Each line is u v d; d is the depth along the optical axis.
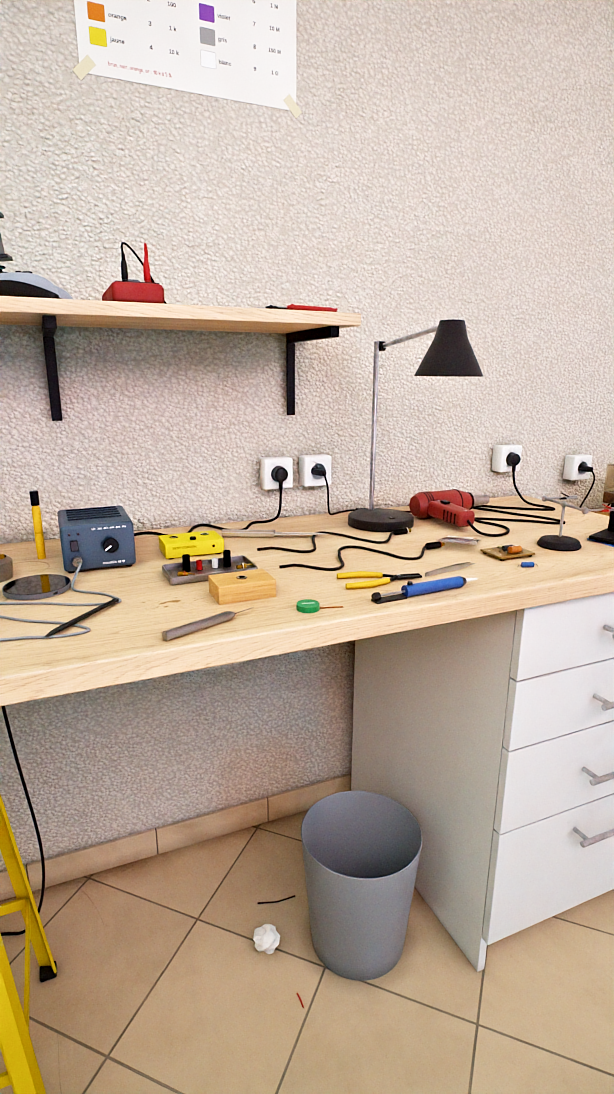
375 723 1.543
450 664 1.211
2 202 1.076
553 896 1.242
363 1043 1.105
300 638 0.815
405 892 1.176
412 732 1.377
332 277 1.350
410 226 1.393
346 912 1.158
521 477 1.716
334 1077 1.051
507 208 1.481
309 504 1.471
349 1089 1.033
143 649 0.742
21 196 1.085
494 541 1.232
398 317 1.439
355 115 1.281
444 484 1.616
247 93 1.187
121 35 1.082
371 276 1.386
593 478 1.695
